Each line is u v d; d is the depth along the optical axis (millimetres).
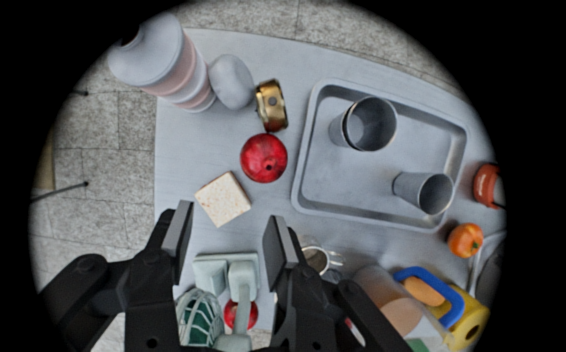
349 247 435
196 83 240
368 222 385
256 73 322
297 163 374
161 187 383
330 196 395
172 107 336
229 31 297
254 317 423
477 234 369
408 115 342
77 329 58
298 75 324
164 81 187
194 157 366
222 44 304
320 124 351
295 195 364
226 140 358
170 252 75
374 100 251
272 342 76
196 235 418
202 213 403
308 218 411
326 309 81
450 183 304
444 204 320
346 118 259
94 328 60
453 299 289
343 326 90
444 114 317
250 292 390
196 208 399
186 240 92
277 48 308
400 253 444
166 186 383
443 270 465
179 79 202
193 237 420
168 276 63
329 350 53
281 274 90
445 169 377
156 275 62
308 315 61
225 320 423
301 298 71
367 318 72
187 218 90
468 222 393
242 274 377
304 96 336
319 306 71
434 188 343
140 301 54
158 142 355
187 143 358
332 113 345
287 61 316
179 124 346
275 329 80
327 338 56
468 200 404
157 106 334
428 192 357
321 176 382
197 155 365
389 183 388
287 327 64
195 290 255
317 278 81
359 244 433
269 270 102
